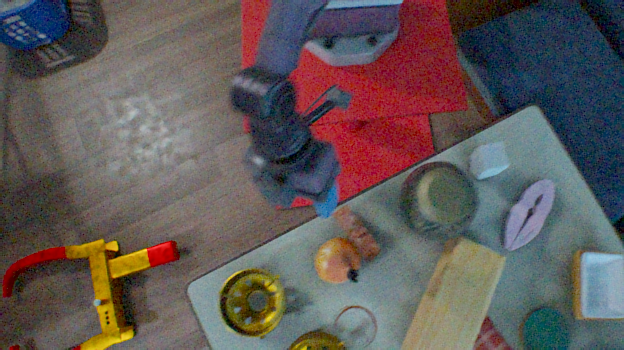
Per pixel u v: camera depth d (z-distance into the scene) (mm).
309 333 636
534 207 736
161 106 1457
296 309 648
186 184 1390
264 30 339
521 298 700
